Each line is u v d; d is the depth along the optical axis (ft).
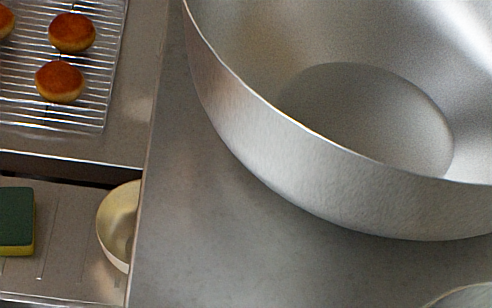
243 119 1.027
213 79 1.042
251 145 1.064
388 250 1.275
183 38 1.492
